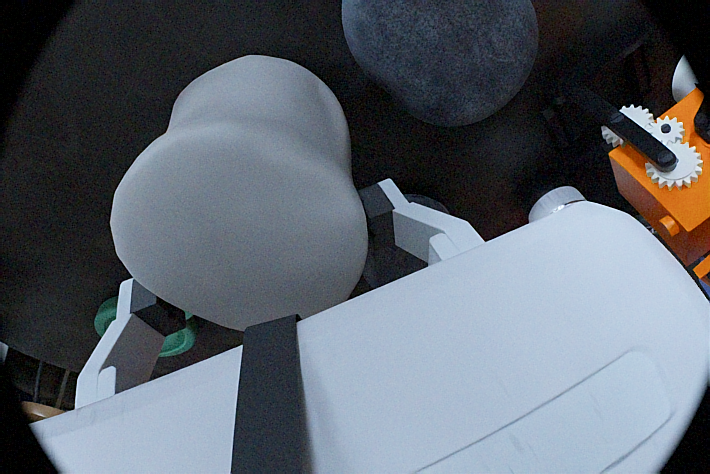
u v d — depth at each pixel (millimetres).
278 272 93
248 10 106
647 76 138
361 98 135
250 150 67
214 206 73
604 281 70
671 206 95
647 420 53
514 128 156
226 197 72
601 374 60
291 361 67
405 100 121
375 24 98
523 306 70
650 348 59
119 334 90
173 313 106
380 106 139
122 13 97
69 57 102
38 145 123
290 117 85
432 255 96
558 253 76
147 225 75
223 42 112
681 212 92
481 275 76
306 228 83
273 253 87
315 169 74
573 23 121
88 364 85
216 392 67
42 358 247
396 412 60
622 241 75
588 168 182
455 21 99
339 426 60
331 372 67
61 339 229
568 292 70
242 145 66
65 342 233
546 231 81
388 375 65
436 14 97
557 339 64
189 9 102
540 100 146
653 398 55
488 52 108
